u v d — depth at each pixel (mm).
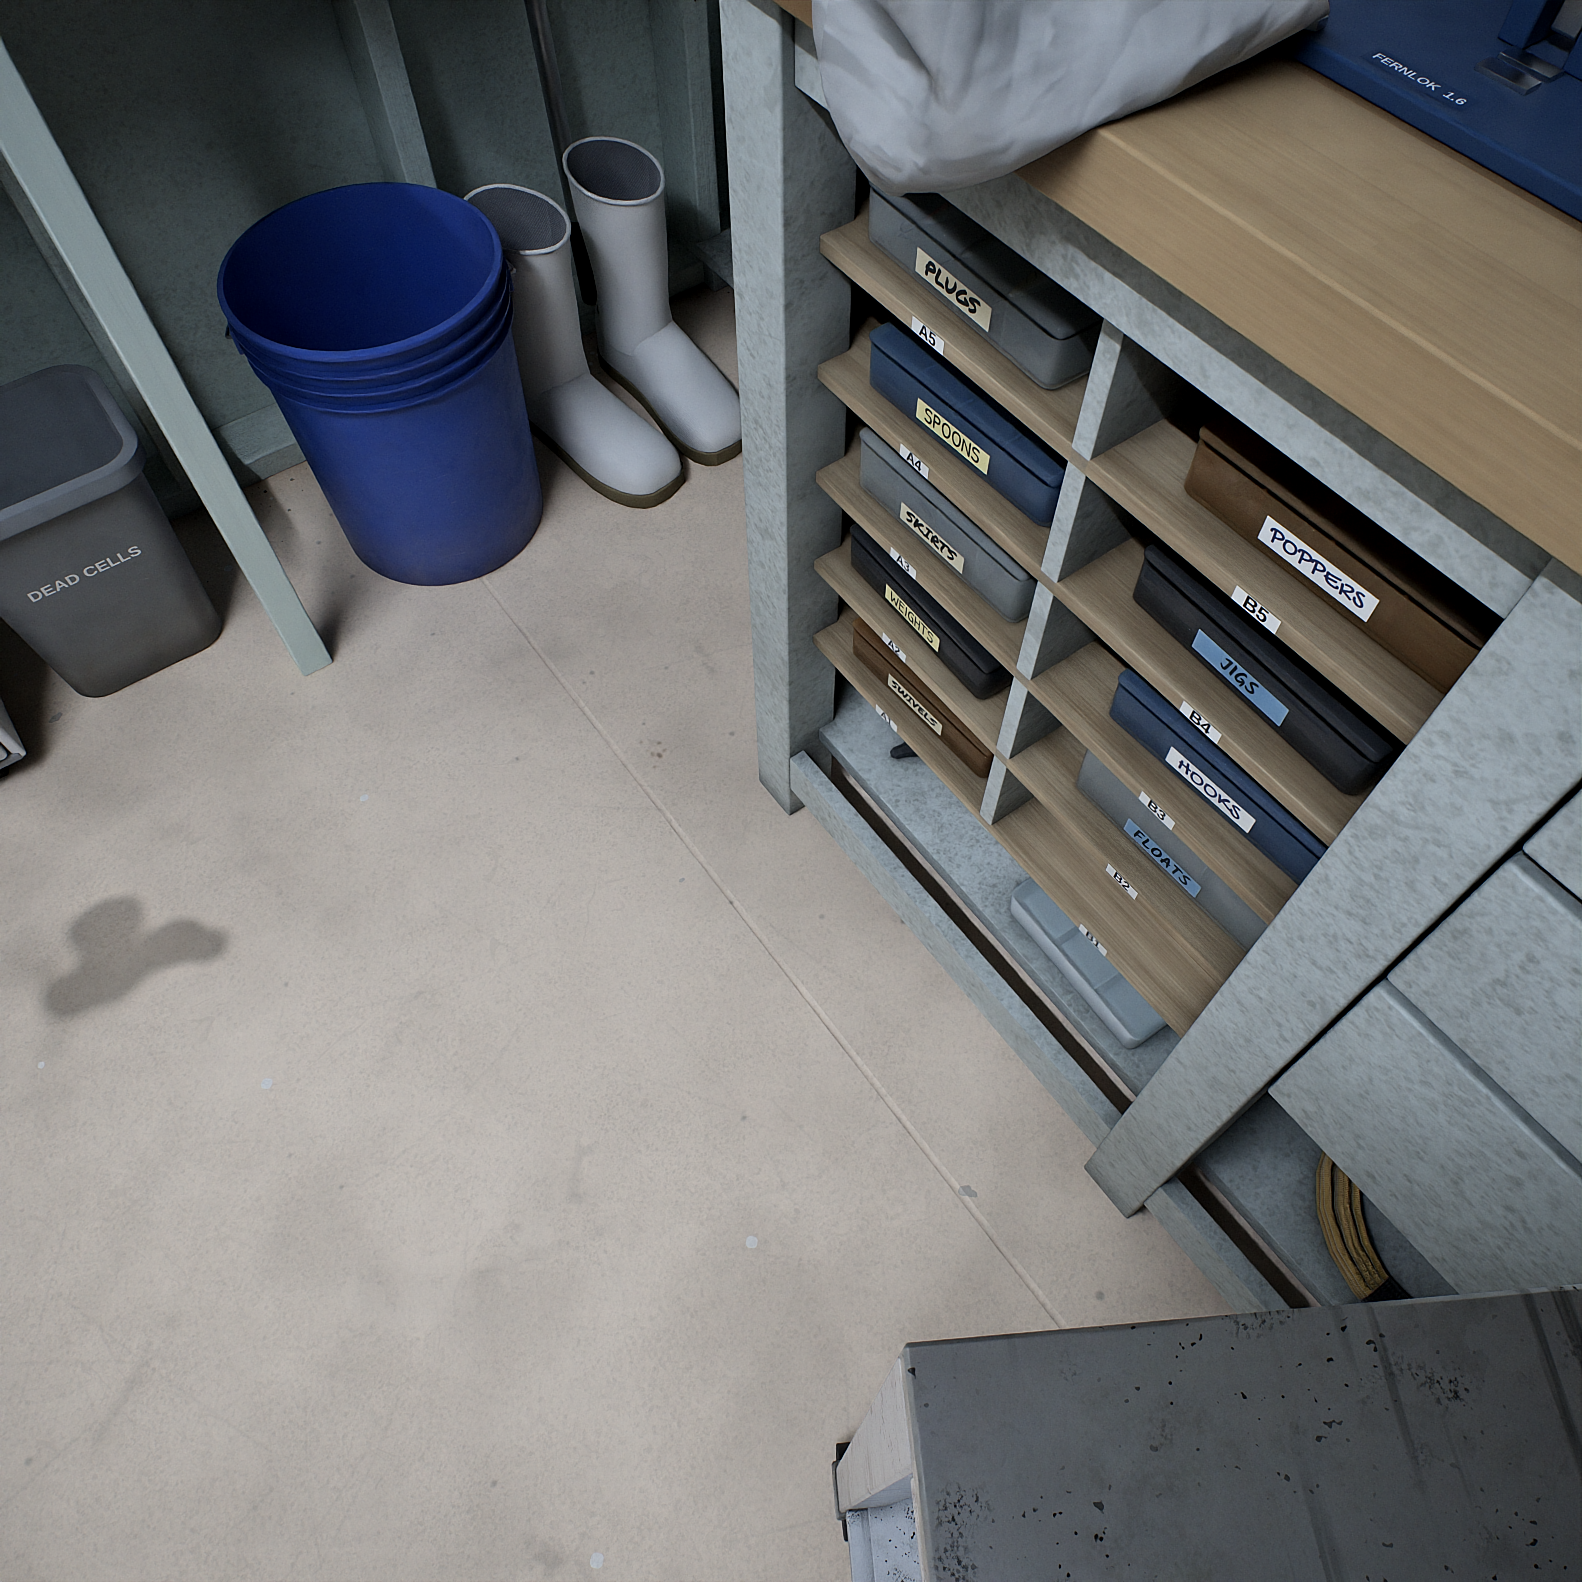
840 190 756
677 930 1289
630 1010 1242
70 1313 1094
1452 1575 313
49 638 1343
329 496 1454
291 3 1340
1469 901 561
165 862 1335
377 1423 1047
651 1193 1147
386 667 1474
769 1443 1037
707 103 1638
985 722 940
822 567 1024
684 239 1833
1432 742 527
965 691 956
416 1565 992
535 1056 1217
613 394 1614
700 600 1527
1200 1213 1020
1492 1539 317
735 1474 1025
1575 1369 338
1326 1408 334
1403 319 419
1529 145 456
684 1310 1093
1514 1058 589
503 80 1542
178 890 1317
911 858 1333
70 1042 1227
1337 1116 745
